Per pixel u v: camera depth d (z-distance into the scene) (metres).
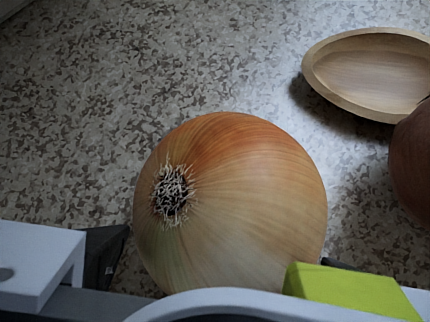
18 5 0.242
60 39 0.240
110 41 0.239
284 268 0.143
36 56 0.238
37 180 0.220
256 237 0.137
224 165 0.142
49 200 0.217
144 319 0.072
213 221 0.138
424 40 0.220
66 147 0.224
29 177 0.220
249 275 0.140
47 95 0.232
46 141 0.225
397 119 0.211
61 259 0.094
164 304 0.073
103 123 0.227
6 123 0.228
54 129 0.227
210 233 0.138
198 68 0.234
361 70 0.226
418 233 0.208
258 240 0.138
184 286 0.148
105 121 0.227
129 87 0.232
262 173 0.141
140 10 0.244
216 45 0.237
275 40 0.237
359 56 0.227
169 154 0.155
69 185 0.218
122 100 0.230
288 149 0.152
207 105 0.228
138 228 0.159
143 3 0.245
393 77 0.224
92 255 0.117
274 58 0.234
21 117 0.229
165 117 0.227
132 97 0.230
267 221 0.138
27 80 0.234
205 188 0.141
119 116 0.228
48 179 0.220
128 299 0.090
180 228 0.142
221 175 0.141
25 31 0.242
